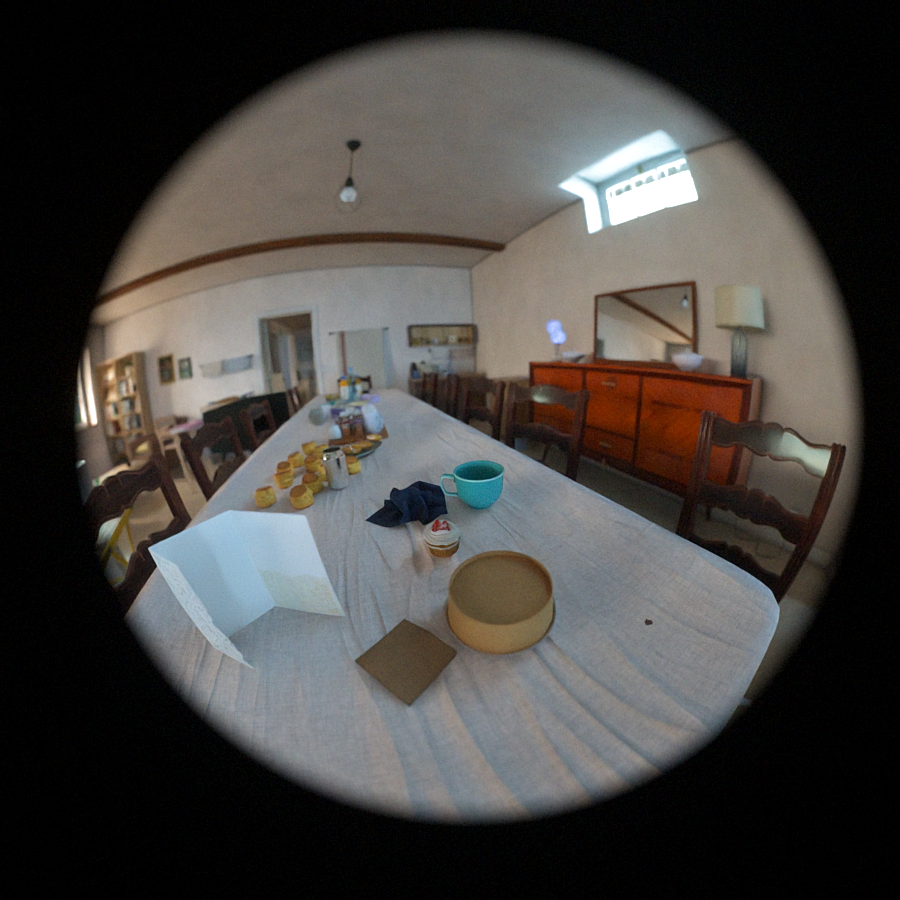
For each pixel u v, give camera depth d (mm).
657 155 1285
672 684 163
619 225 1776
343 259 3334
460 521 564
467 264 4244
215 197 1092
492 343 4212
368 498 671
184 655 157
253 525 271
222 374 3148
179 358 2722
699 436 625
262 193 1345
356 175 1533
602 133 1054
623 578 354
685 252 1347
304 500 605
